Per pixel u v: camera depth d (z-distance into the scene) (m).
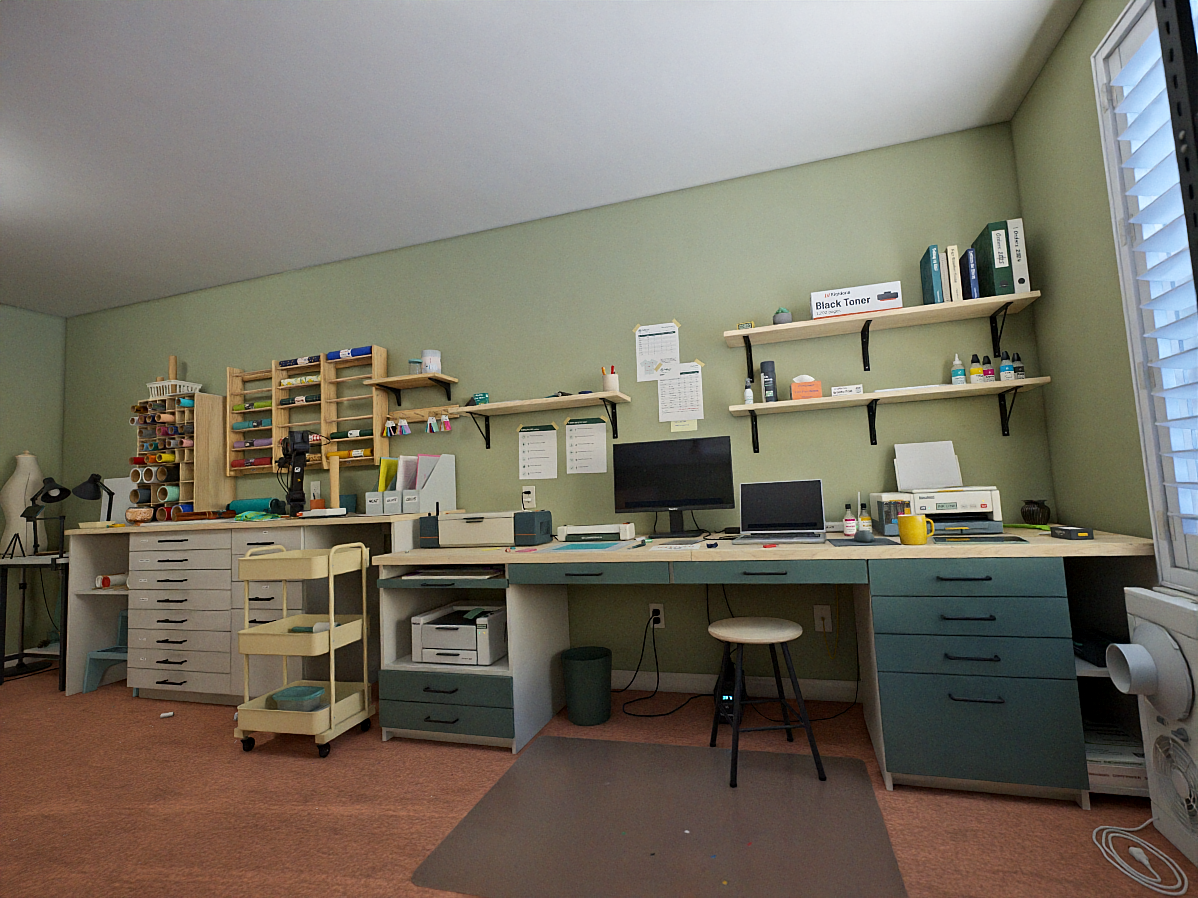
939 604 1.740
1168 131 1.408
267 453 3.581
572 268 3.025
